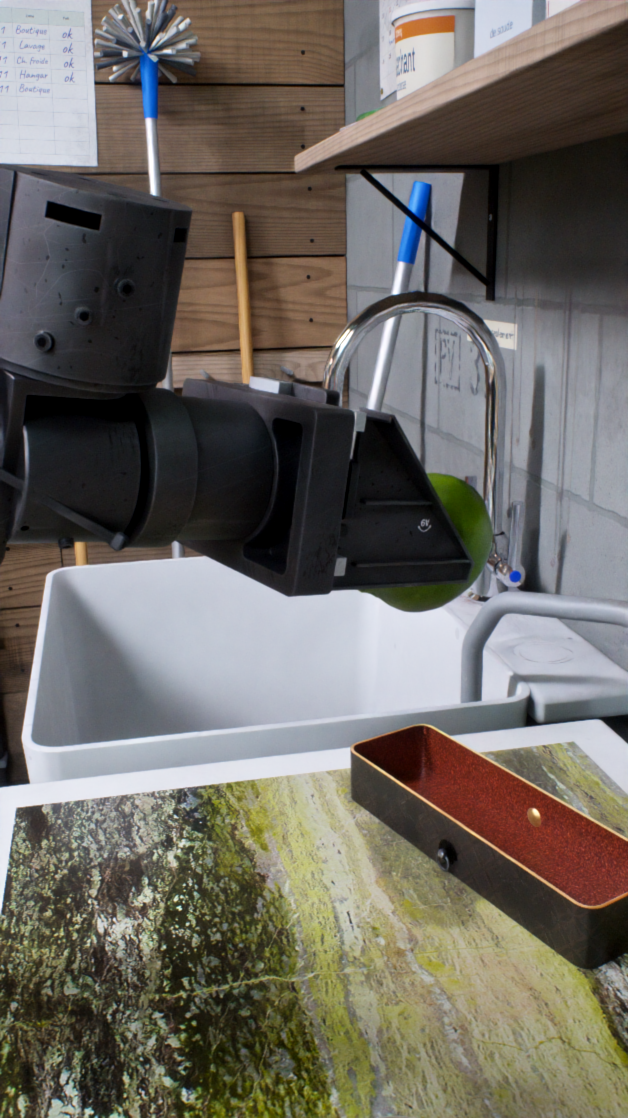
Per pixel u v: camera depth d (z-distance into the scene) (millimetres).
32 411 337
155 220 316
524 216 1169
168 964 604
